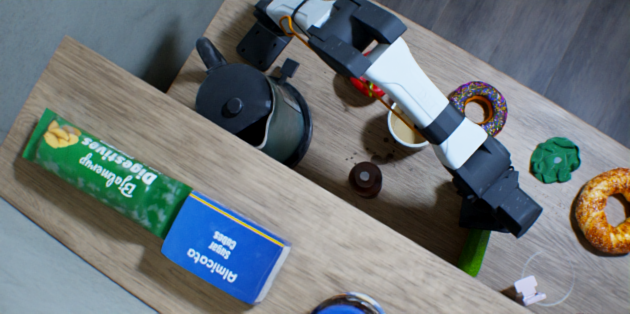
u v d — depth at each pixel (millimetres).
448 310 797
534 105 1262
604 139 1238
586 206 1189
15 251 704
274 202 836
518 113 1263
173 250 792
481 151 976
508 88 1271
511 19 2177
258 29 1327
